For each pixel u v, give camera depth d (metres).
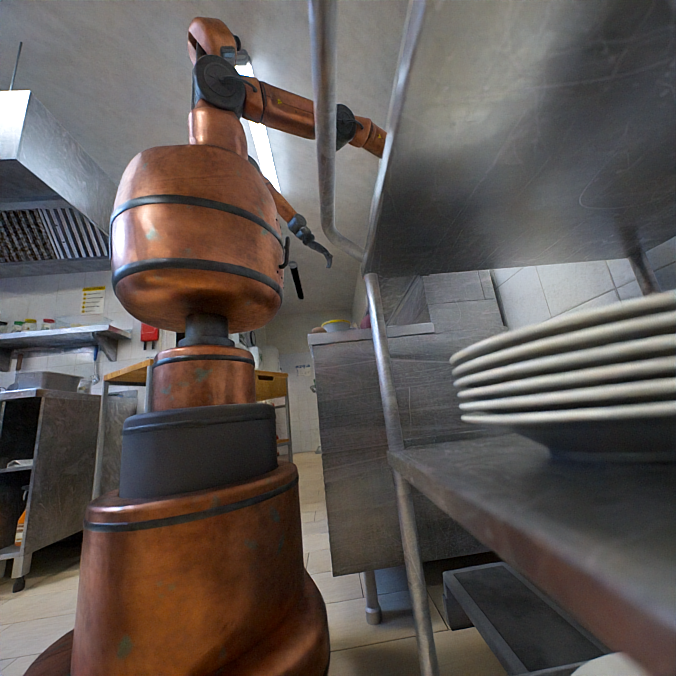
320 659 0.447
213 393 0.576
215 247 0.584
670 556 0.098
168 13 1.606
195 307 0.634
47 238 2.177
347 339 0.977
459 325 1.034
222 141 0.649
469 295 1.067
